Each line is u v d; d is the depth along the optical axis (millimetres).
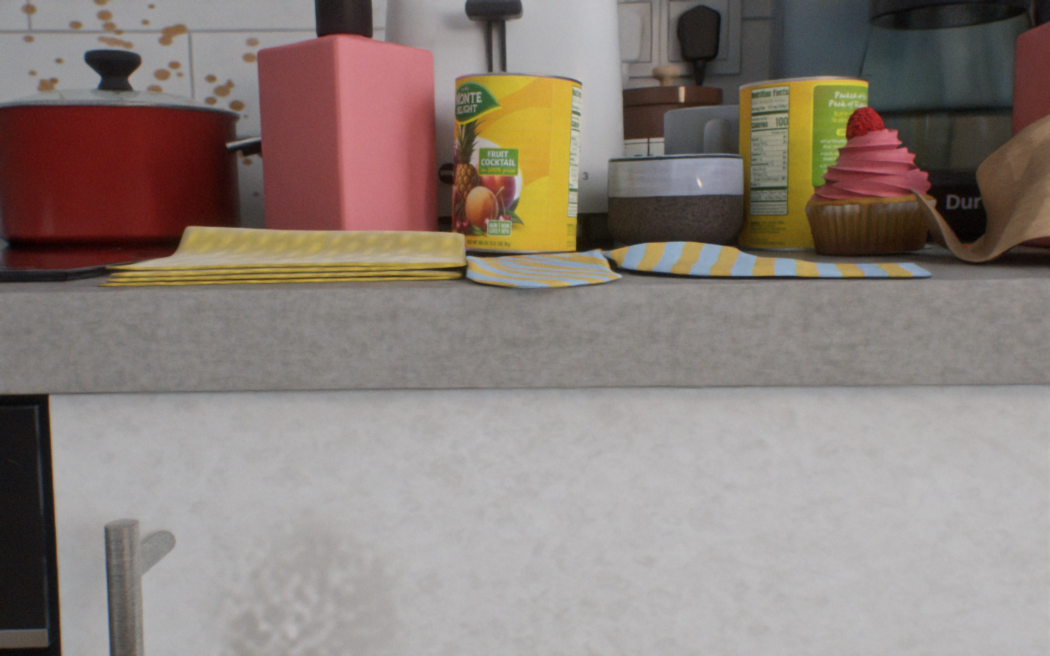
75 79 1006
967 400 412
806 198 611
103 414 427
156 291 401
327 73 584
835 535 420
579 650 429
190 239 538
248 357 402
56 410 427
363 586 430
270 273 439
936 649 423
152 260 480
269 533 429
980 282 388
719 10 967
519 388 419
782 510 419
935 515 417
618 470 421
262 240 539
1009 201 475
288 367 401
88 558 433
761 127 621
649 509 422
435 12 673
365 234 548
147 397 425
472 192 592
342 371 401
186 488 429
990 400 412
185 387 404
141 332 402
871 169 545
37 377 406
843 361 392
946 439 414
